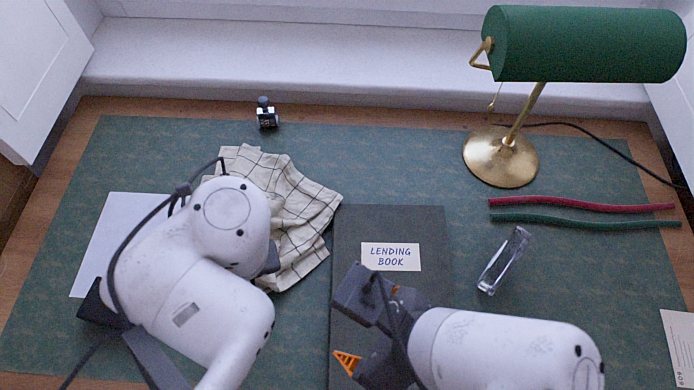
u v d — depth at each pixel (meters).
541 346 0.254
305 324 0.652
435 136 0.852
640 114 0.895
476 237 0.735
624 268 0.708
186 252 0.324
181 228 0.329
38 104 0.708
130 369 0.612
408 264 0.679
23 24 0.662
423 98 0.890
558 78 0.529
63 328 0.641
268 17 0.916
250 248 0.346
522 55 0.502
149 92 0.913
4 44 0.628
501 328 0.287
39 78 0.706
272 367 0.618
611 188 0.793
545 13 0.507
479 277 0.696
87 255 0.705
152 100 0.894
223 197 0.343
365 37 0.903
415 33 0.915
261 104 0.783
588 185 0.796
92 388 0.598
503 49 0.507
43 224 0.735
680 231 0.748
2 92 0.631
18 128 0.667
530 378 0.248
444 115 0.883
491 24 0.545
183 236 0.328
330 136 0.847
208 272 0.322
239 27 0.917
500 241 0.731
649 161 0.830
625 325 0.657
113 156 0.814
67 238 0.721
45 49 0.716
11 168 0.794
